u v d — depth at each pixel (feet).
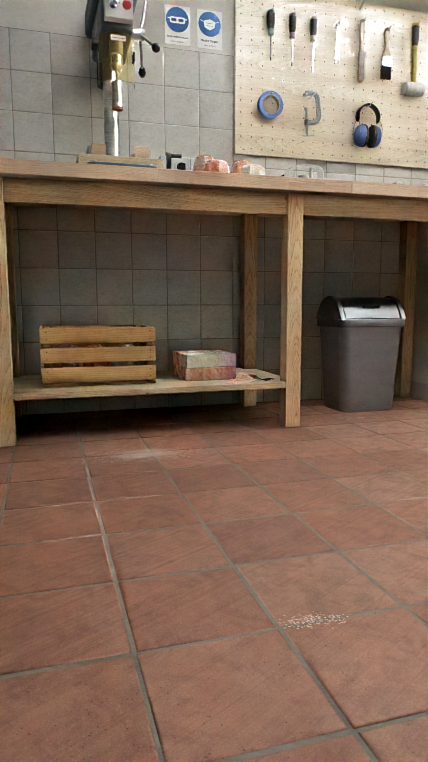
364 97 8.677
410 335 9.158
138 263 8.087
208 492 4.605
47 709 2.127
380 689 2.230
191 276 8.328
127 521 3.982
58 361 6.476
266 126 8.300
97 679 2.297
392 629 2.642
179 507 4.254
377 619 2.727
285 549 3.514
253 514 4.112
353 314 7.830
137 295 8.139
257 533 3.765
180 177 6.154
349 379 7.917
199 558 3.396
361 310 7.892
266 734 1.997
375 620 2.719
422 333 9.004
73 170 5.837
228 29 8.038
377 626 2.668
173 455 5.741
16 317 7.452
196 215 8.238
